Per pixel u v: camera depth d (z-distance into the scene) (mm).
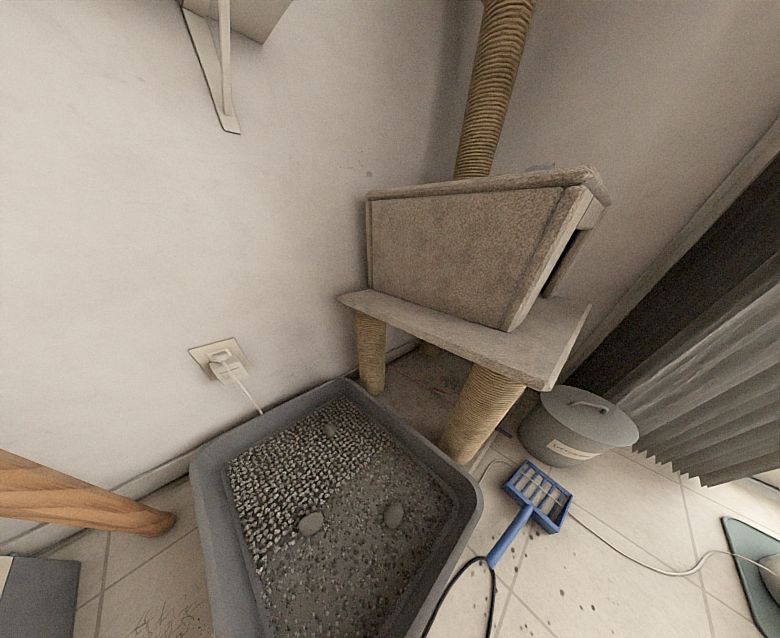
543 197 231
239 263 359
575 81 414
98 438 344
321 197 396
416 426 579
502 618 311
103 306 279
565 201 220
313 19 281
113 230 255
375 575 325
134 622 299
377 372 608
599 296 531
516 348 292
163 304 318
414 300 442
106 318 286
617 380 516
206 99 254
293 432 541
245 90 271
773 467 388
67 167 216
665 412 467
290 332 495
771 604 329
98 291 270
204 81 247
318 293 495
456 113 512
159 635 290
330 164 380
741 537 401
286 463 468
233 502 402
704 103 338
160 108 236
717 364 403
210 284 346
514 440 575
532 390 756
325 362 629
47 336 260
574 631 303
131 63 213
